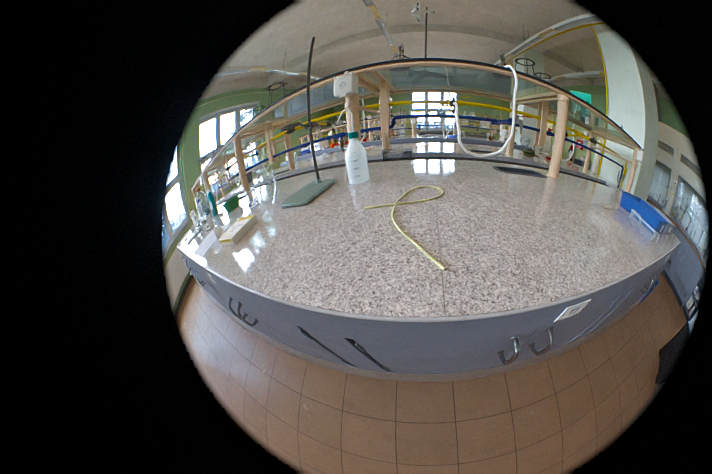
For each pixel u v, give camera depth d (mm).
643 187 805
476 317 159
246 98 1188
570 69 1835
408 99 6201
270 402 281
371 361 380
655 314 523
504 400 561
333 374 646
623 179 902
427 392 638
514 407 511
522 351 389
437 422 488
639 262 191
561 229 296
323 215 336
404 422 479
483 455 277
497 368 539
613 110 761
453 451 324
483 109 6532
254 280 166
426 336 183
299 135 4248
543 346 403
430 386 668
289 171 1026
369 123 2896
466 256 235
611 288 176
